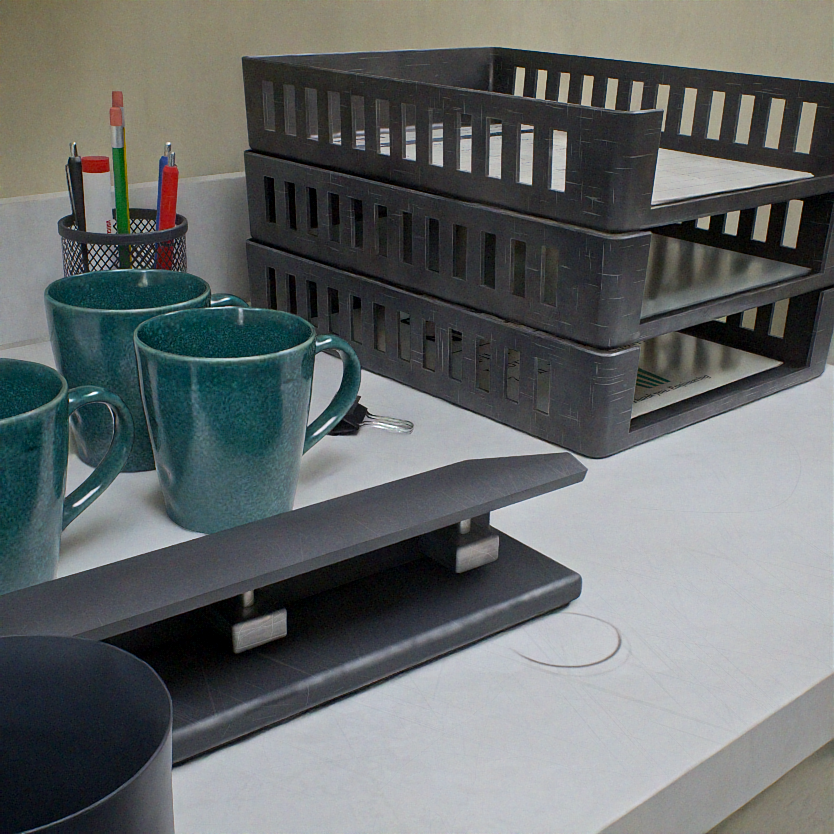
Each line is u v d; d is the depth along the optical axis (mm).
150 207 897
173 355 552
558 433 707
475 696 472
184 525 596
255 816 403
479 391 748
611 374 673
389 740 444
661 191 723
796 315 856
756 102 843
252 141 865
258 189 870
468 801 413
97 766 344
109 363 626
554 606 527
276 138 843
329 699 458
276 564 422
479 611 501
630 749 443
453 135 714
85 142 877
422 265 761
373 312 805
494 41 1122
